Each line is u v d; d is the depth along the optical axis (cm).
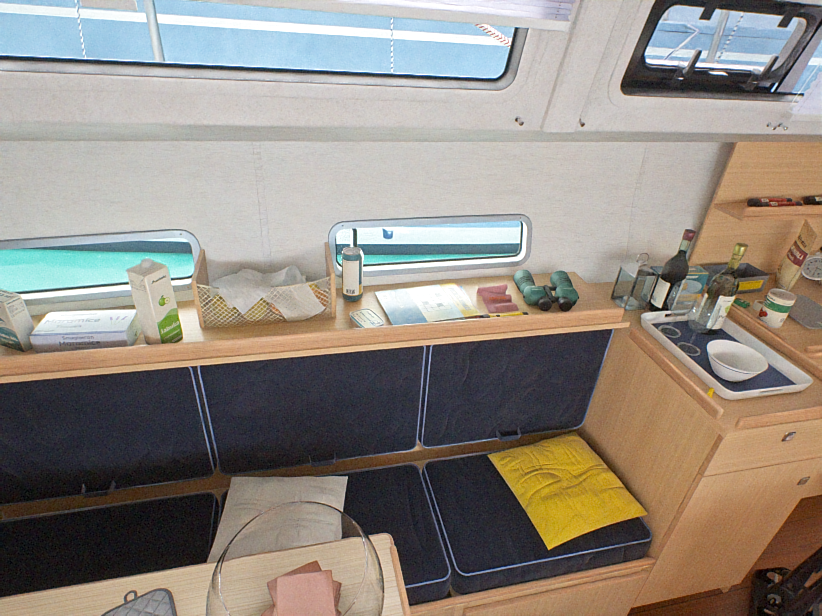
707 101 116.0
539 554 141.7
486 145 159.0
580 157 168.0
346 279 151.6
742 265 192.8
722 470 131.4
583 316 149.0
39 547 135.3
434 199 163.4
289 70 90.3
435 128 103.4
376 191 157.1
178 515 145.9
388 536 111.1
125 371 125.1
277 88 88.5
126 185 137.9
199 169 140.8
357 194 156.0
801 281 197.1
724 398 133.0
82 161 132.3
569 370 163.4
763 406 131.0
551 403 169.9
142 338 134.5
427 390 155.4
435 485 160.3
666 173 178.2
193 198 144.0
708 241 187.2
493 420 168.2
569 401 171.6
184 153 138.0
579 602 149.7
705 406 128.2
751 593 178.5
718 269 190.7
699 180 182.7
